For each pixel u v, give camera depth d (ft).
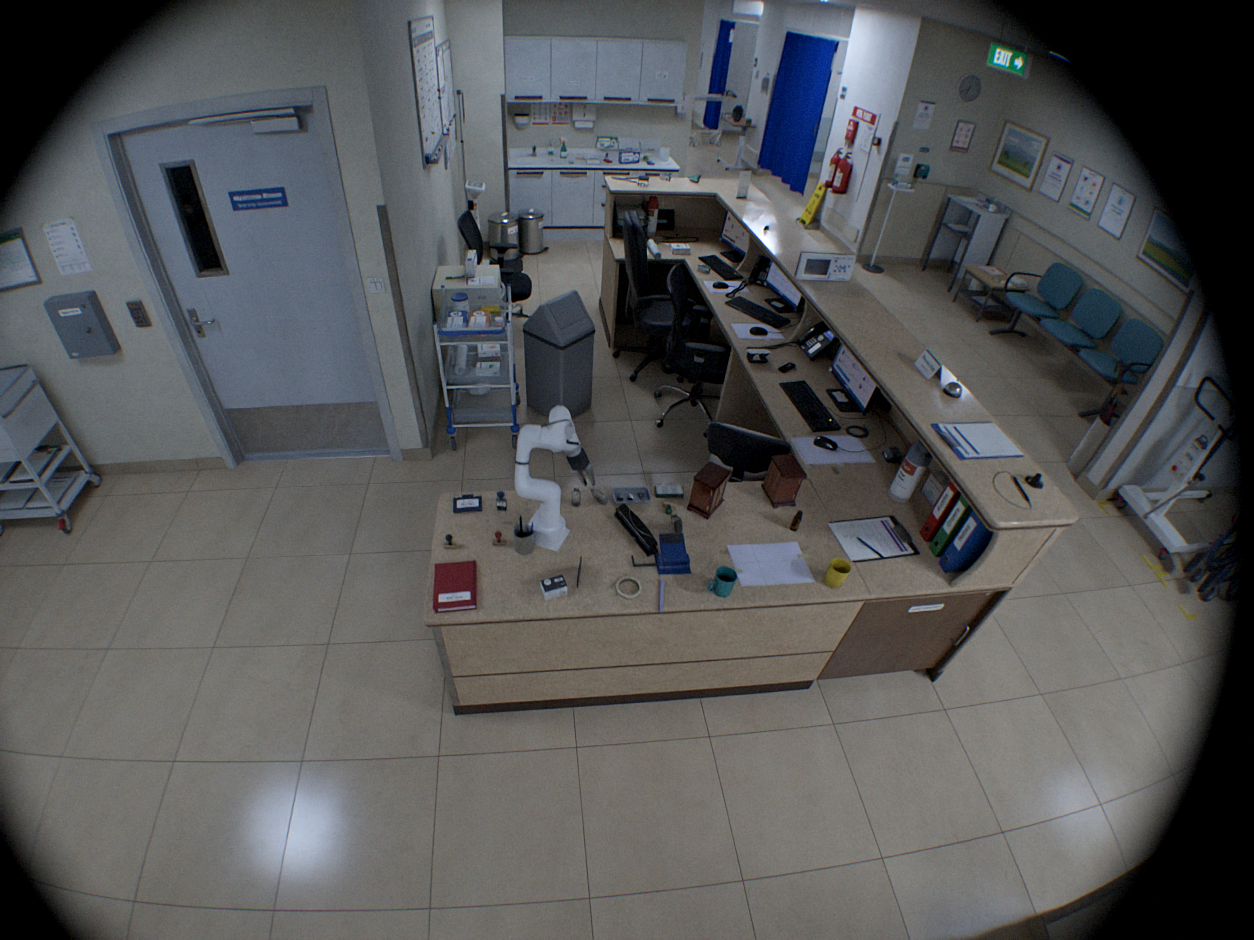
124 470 11.938
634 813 7.547
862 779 7.895
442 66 15.078
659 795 7.725
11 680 8.293
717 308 12.625
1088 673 9.100
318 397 11.653
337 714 8.384
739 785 7.838
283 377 11.245
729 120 30.944
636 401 14.478
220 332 10.415
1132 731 8.266
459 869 6.972
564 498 8.116
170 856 6.769
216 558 10.417
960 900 6.686
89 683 8.429
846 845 7.251
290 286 9.980
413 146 11.267
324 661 9.010
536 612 6.716
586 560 7.308
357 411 11.980
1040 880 6.768
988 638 9.637
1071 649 9.462
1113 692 8.813
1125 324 14.264
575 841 7.273
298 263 9.710
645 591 6.984
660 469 12.615
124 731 7.927
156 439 11.512
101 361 10.115
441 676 8.905
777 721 8.530
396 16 9.353
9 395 9.004
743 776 7.930
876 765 8.040
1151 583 10.591
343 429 12.261
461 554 7.317
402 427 11.962
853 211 21.937
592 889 6.865
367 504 11.561
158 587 9.873
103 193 8.065
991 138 18.884
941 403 7.832
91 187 7.953
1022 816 7.427
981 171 19.745
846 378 9.936
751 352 10.799
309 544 10.749
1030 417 14.775
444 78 15.542
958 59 16.943
